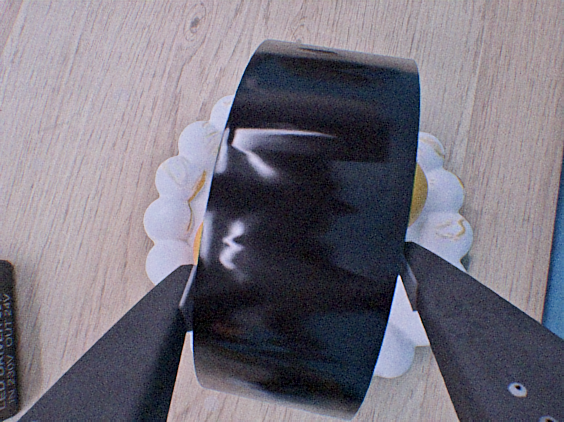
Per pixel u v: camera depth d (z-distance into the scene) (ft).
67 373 0.292
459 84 1.201
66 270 1.112
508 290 1.096
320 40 1.228
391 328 0.974
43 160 1.167
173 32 1.236
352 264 0.316
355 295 0.319
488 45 1.222
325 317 0.327
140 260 1.116
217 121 1.058
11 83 1.209
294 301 0.327
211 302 0.338
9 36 1.236
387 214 0.315
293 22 1.239
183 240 1.033
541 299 1.091
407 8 1.245
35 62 1.221
